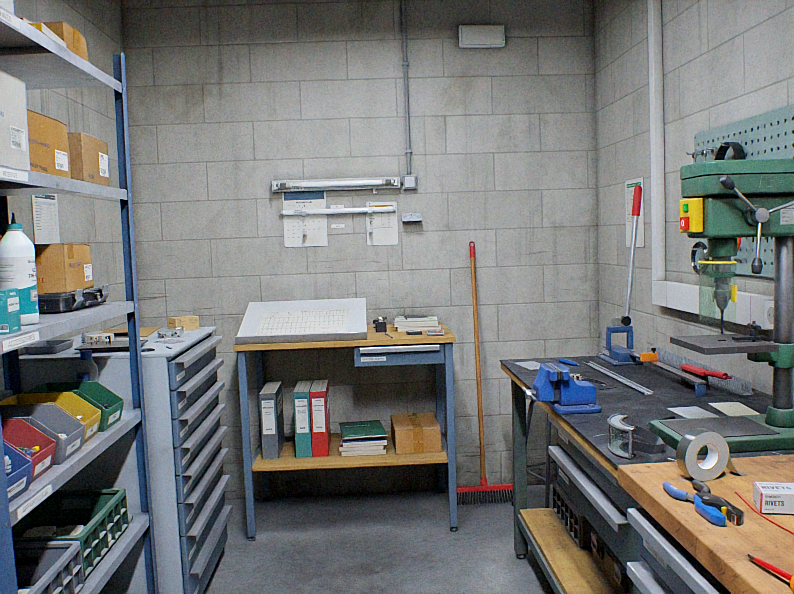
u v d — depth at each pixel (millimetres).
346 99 3817
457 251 3904
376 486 3987
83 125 3171
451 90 3835
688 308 2747
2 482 1464
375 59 3807
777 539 1099
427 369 3947
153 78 3767
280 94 3801
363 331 3328
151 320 3865
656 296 3052
